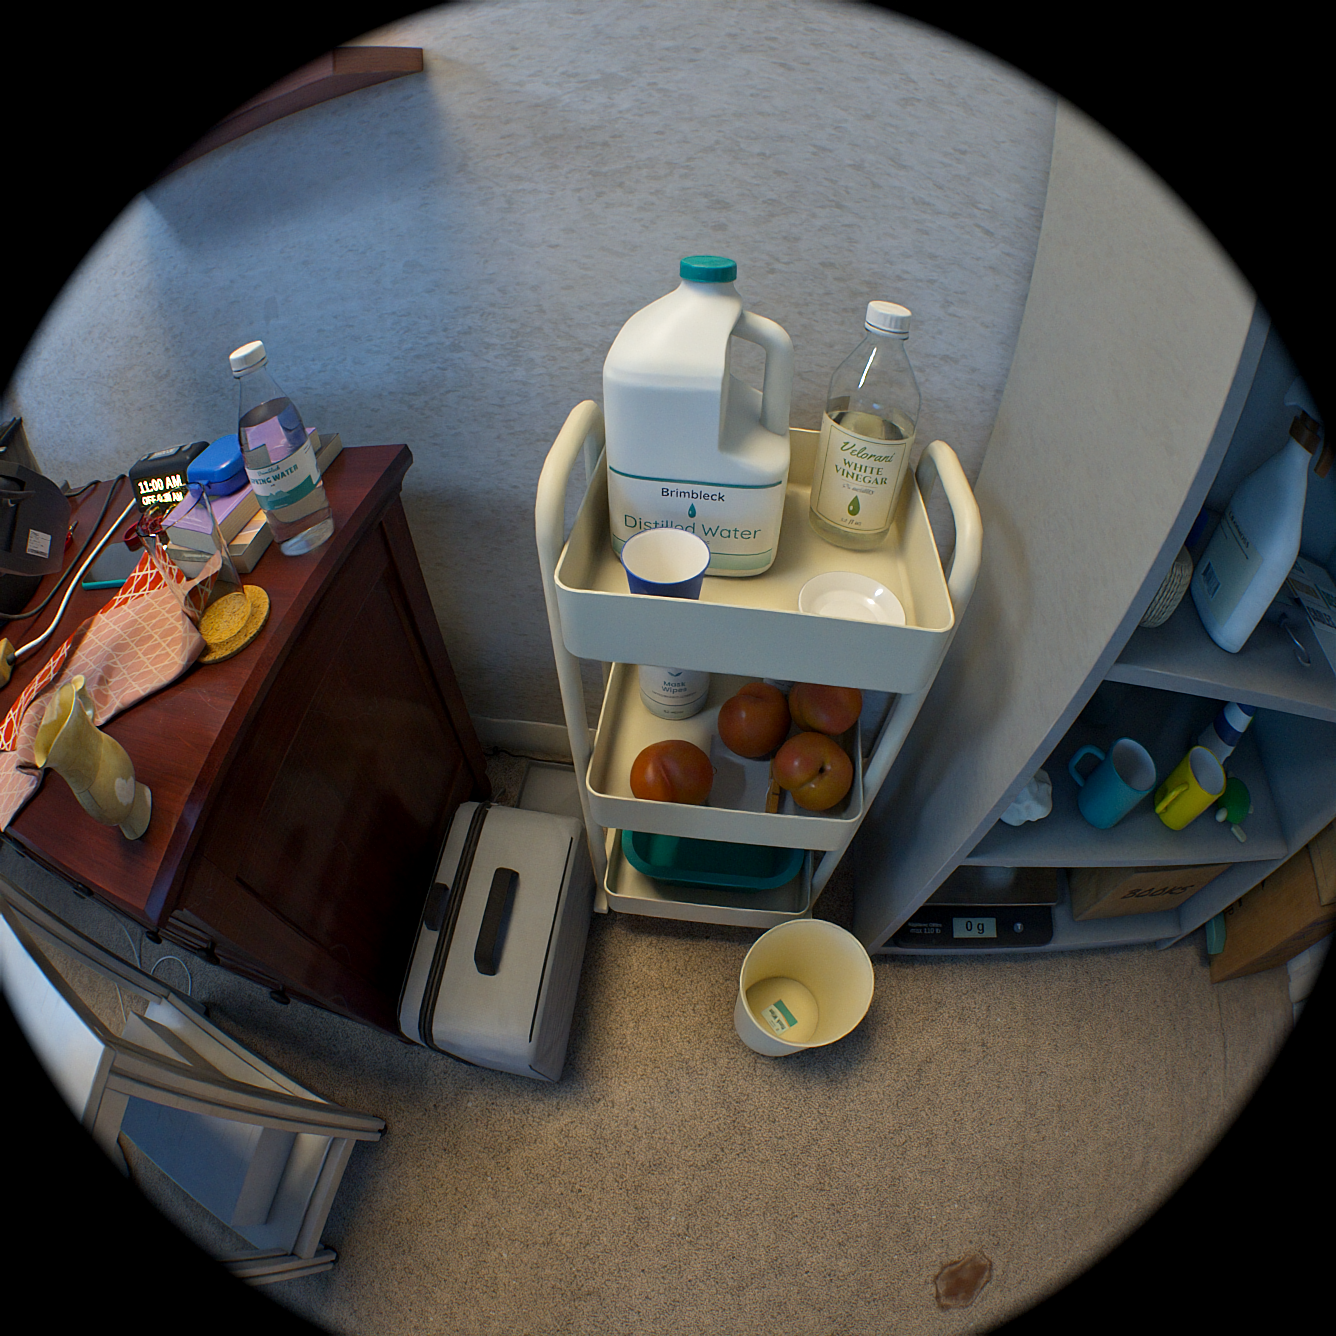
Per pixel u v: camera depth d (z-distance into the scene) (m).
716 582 0.568
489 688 1.146
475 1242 0.686
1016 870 0.952
